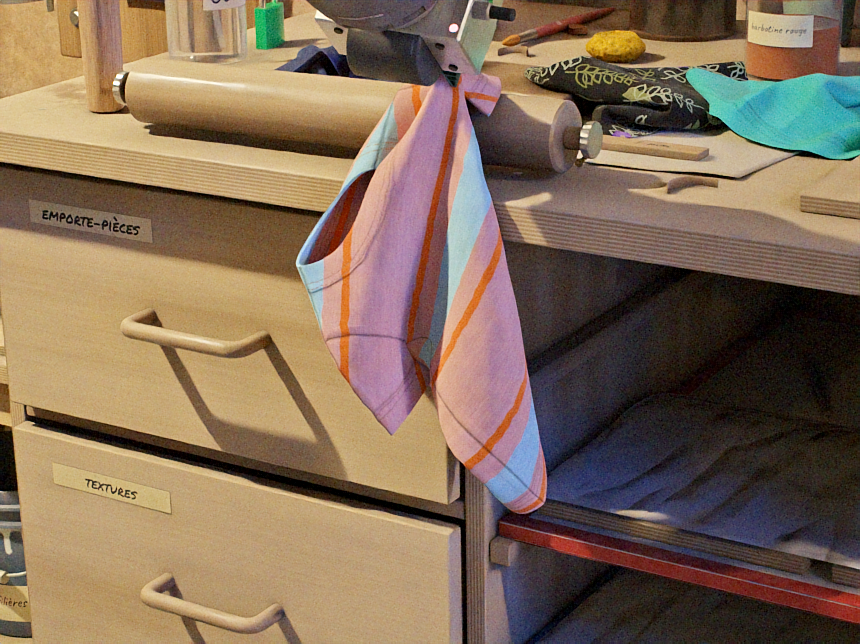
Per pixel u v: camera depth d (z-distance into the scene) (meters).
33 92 1.636
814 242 1.187
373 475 1.448
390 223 1.298
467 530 1.440
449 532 1.430
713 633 1.507
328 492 1.965
